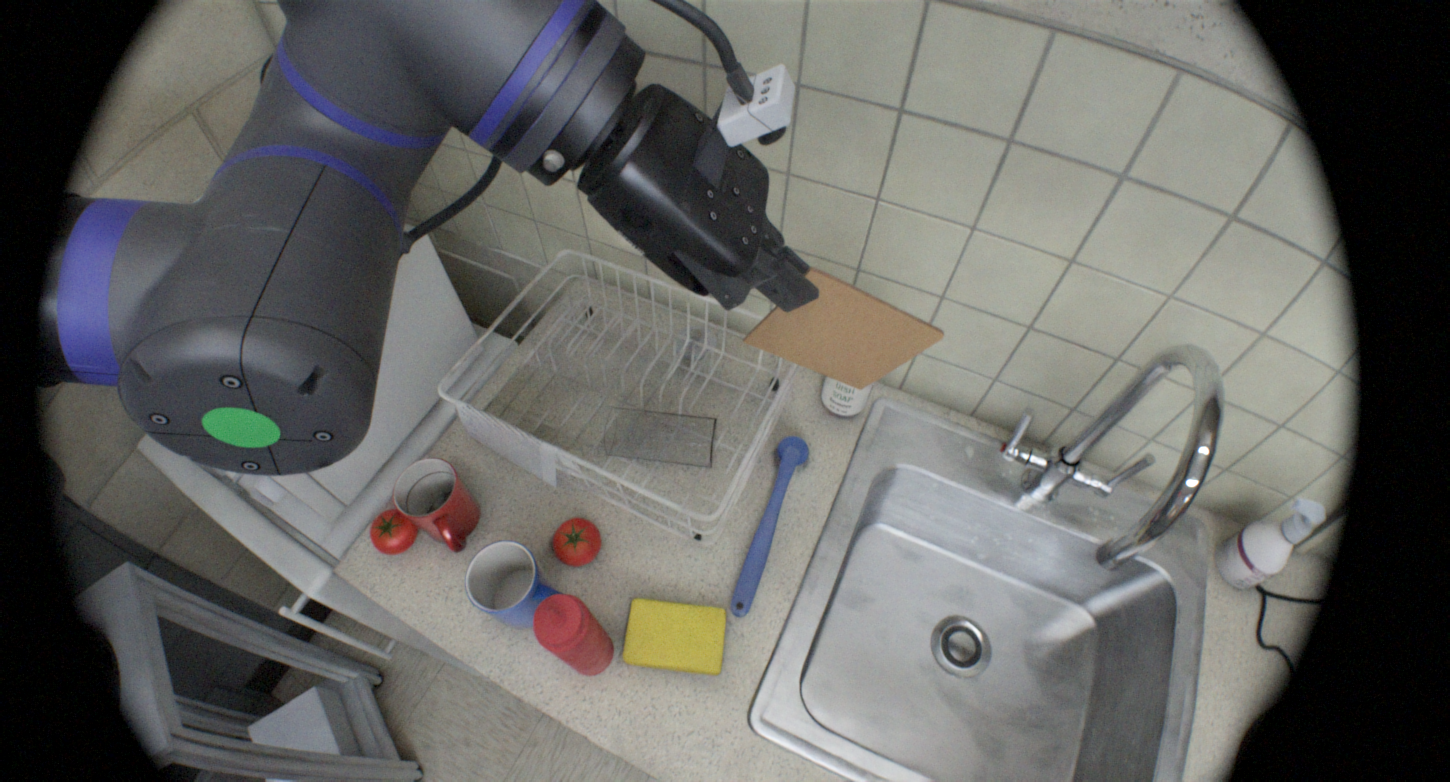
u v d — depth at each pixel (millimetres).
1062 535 729
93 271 189
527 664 643
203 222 216
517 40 252
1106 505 734
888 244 672
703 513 746
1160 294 551
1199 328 552
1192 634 628
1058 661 777
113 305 194
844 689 771
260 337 192
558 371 857
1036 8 423
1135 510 727
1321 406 526
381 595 689
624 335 796
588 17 268
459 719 1381
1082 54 431
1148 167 469
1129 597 737
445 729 1366
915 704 756
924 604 835
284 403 210
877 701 760
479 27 244
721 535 729
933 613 826
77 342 192
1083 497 742
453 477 722
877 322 429
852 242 694
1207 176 445
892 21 486
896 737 733
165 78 751
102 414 839
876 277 718
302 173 244
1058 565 777
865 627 819
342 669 1248
